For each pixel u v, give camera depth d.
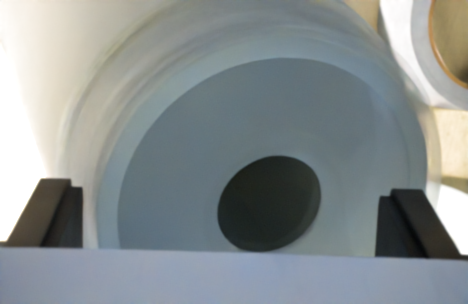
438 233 0.174
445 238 0.172
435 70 0.705
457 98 0.713
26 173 0.674
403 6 0.706
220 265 0.122
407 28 0.700
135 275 0.118
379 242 0.197
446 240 0.171
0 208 0.671
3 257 0.122
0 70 0.663
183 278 0.117
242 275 0.119
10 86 0.666
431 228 0.176
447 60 0.758
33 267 0.119
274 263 0.123
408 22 0.698
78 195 0.191
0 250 0.124
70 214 0.180
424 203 0.189
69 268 0.119
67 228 0.177
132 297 0.112
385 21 0.727
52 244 0.167
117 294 0.112
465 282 0.120
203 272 0.119
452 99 0.711
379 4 0.737
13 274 0.117
